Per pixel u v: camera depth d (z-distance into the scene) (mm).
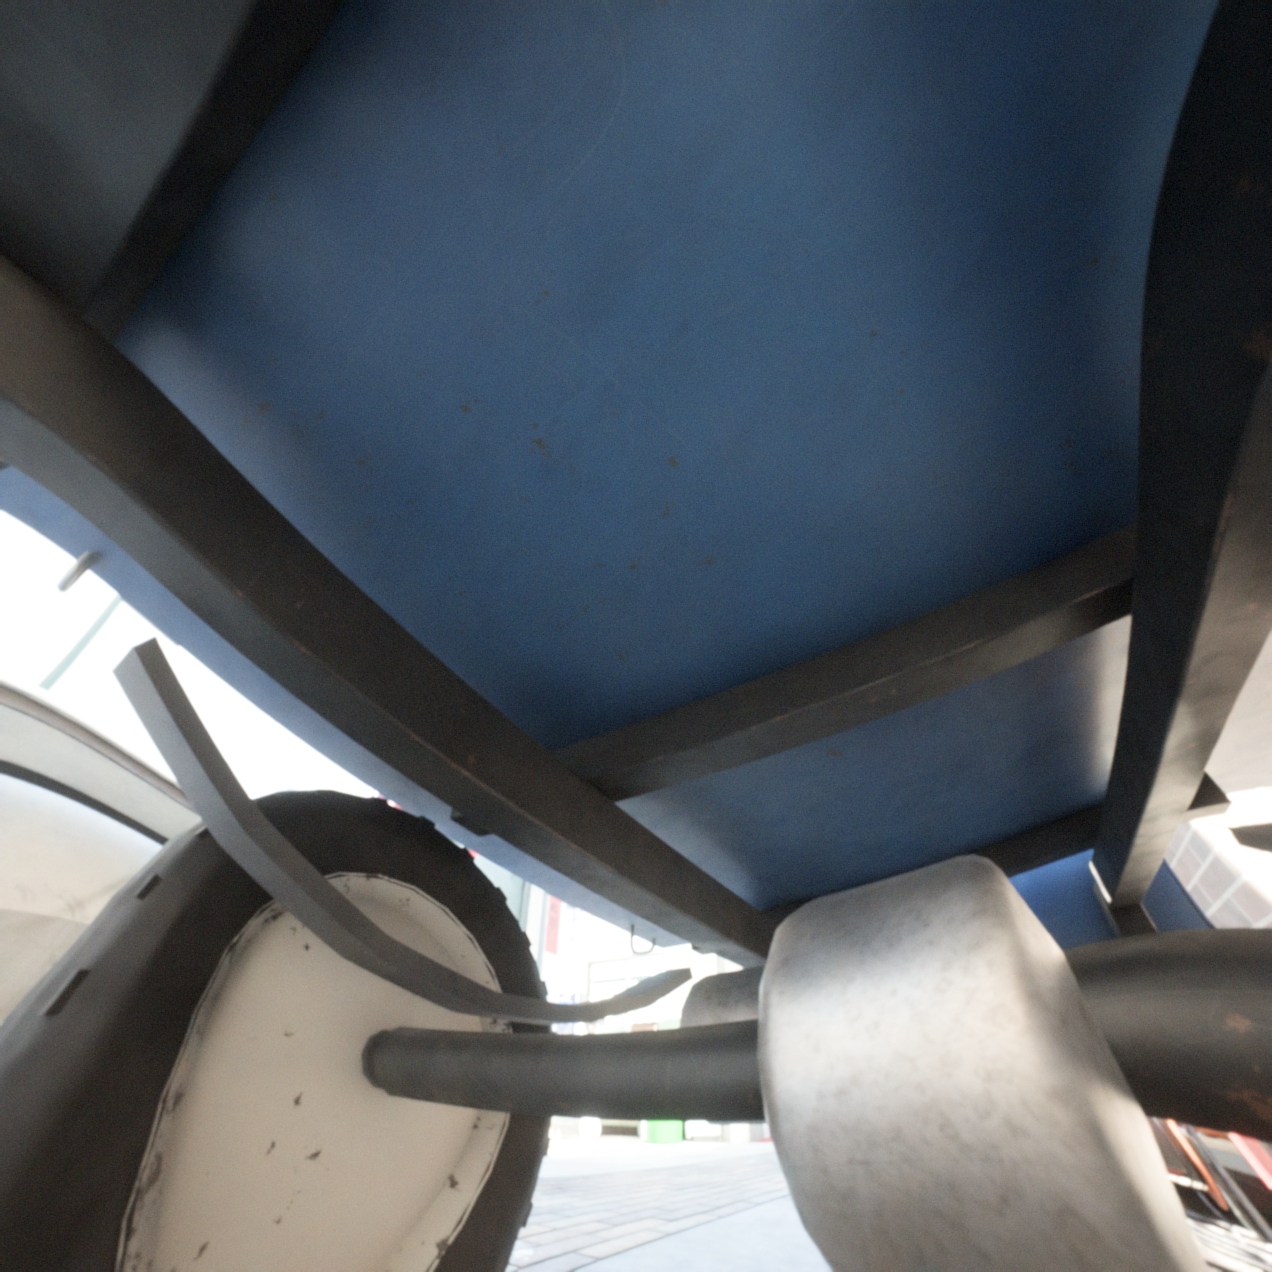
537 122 193
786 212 217
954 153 192
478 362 272
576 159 205
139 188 175
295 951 364
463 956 500
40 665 1294
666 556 352
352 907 302
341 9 169
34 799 1192
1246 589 222
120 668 252
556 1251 733
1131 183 195
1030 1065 144
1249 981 164
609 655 412
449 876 508
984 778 525
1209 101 149
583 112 191
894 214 212
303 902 287
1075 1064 146
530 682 434
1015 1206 137
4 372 176
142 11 149
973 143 189
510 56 177
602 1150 2723
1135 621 309
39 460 192
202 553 232
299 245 224
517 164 206
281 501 327
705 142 198
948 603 369
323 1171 302
